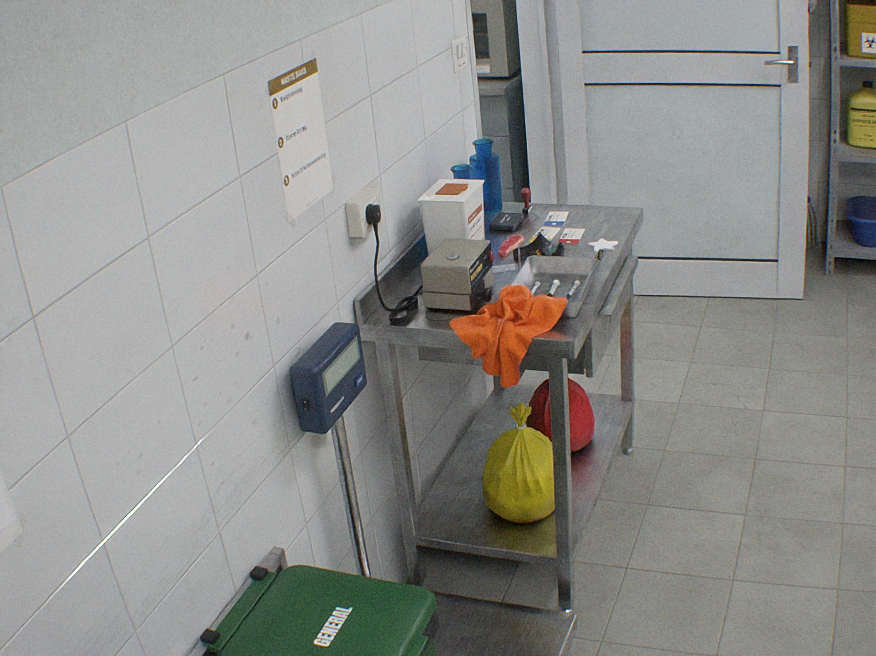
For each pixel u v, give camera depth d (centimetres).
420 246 265.3
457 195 251.3
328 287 223.0
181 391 172.9
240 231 187.3
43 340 138.4
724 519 284.2
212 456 183.5
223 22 175.8
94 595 151.4
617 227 274.7
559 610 258.3
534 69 398.2
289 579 193.8
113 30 147.1
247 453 195.2
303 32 203.7
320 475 225.5
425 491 287.9
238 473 192.5
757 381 351.9
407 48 253.0
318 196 215.2
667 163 397.0
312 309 216.8
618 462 317.1
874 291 406.5
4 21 123.9
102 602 153.4
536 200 423.8
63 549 144.1
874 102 396.1
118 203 152.6
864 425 317.6
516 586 269.0
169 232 166.2
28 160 132.8
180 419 173.0
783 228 394.3
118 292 154.5
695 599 255.2
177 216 168.0
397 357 262.1
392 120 248.0
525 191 288.5
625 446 319.1
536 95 402.9
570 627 241.0
